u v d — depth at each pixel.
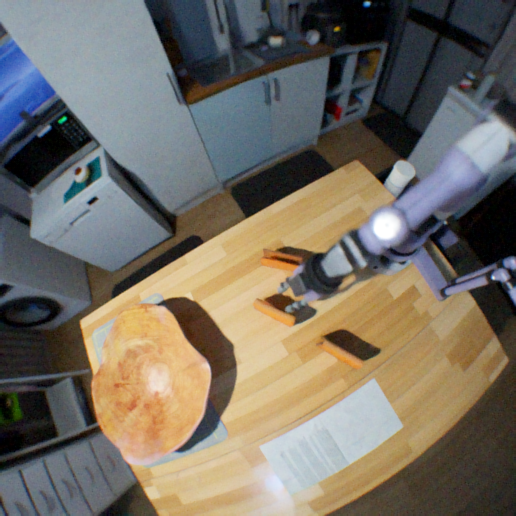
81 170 0.876
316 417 0.441
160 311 0.498
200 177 1.515
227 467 0.418
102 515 0.853
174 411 0.453
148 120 0.971
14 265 0.984
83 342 1.506
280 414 0.457
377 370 0.460
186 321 0.569
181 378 0.490
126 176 1.222
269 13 0.986
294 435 0.432
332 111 1.902
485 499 0.629
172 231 1.722
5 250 0.950
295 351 0.507
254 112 1.262
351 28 1.101
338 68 1.392
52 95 0.761
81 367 1.430
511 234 0.926
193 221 1.756
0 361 1.029
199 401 0.432
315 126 1.634
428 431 0.376
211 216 1.749
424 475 0.859
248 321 0.549
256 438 0.441
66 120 0.808
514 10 0.420
